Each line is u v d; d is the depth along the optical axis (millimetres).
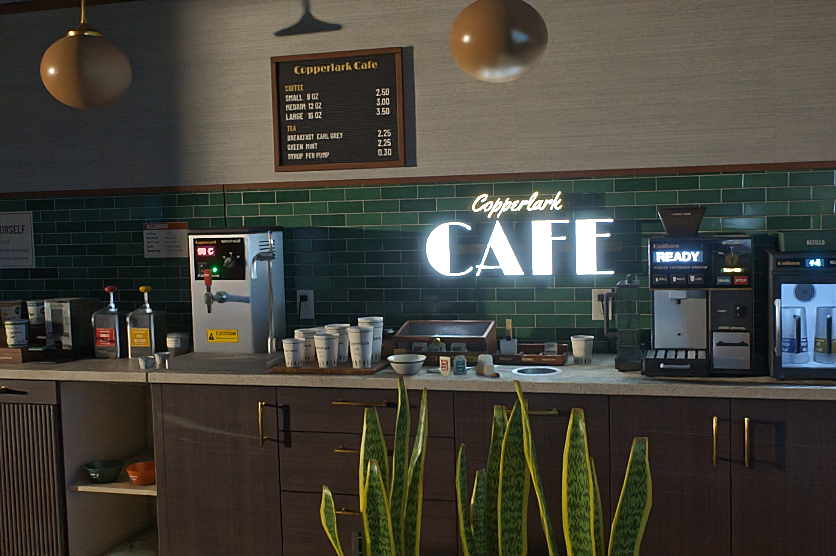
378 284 3794
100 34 3623
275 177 3893
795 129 3335
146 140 4044
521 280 3633
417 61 3692
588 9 3499
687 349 3136
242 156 3927
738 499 2903
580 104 3533
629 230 3508
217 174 3964
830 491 2828
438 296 3729
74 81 3496
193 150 3987
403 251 3755
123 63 3592
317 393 3262
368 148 3756
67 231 4174
